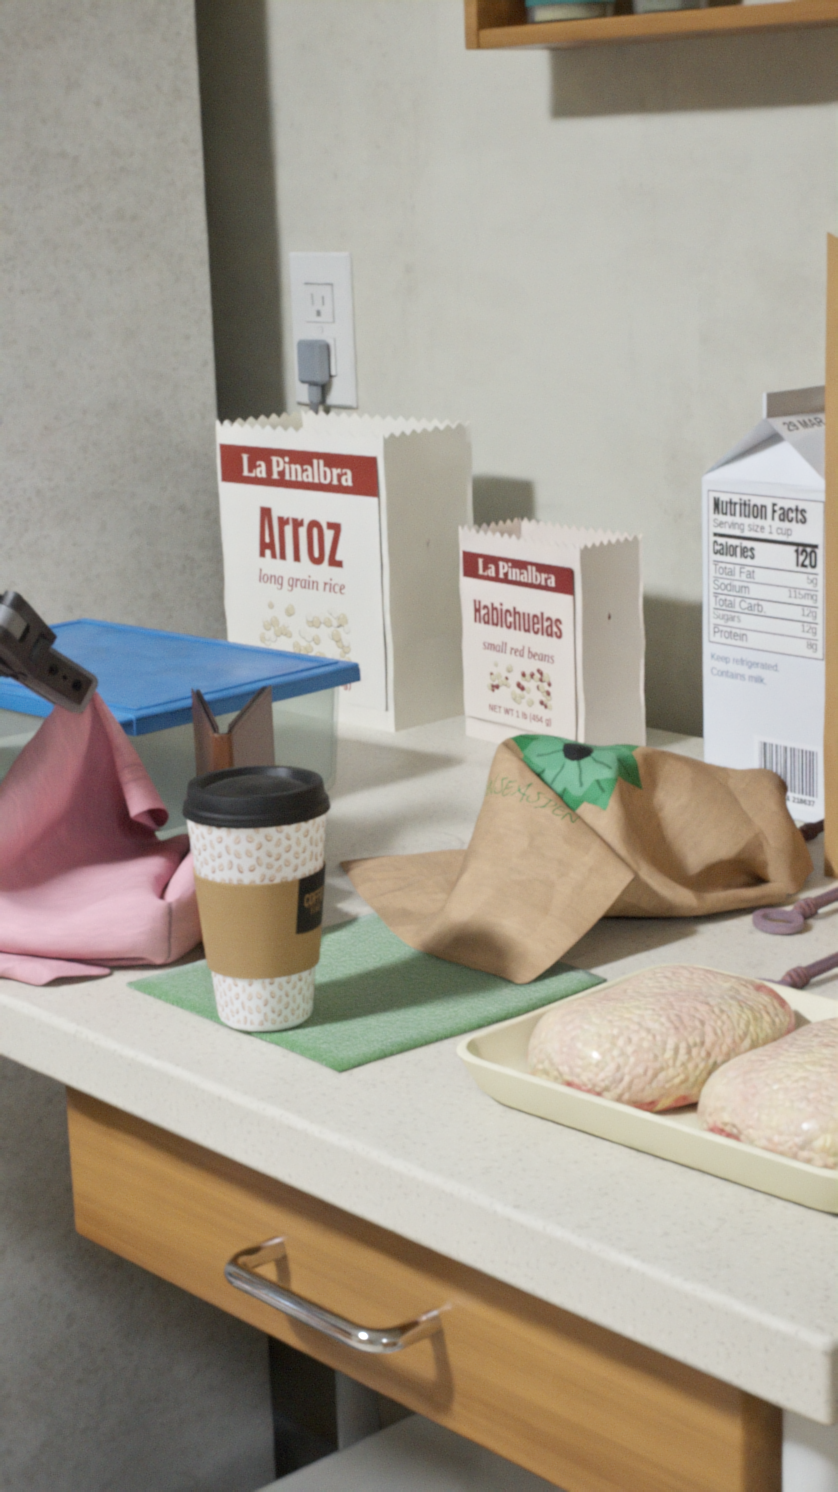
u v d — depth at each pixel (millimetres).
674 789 1237
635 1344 893
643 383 1600
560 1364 927
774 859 1234
